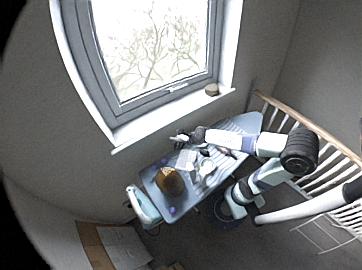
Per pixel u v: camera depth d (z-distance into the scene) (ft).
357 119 3.469
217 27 2.410
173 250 2.791
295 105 5.883
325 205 0.617
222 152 2.675
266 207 4.048
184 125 2.787
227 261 2.614
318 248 2.373
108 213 2.309
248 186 1.670
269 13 2.541
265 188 1.411
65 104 0.886
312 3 2.916
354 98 3.346
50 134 0.803
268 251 2.773
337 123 4.366
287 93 5.961
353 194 0.420
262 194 4.453
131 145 1.856
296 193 4.367
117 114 1.976
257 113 3.718
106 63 1.455
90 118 1.229
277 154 0.975
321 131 2.870
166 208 1.761
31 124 0.531
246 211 2.018
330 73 3.859
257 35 2.767
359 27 1.983
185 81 2.753
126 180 2.305
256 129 3.229
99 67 1.356
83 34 0.929
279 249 2.764
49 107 0.716
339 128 4.345
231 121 3.399
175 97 2.776
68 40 0.793
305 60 4.496
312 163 0.732
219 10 2.152
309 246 2.566
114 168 1.911
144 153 2.329
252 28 2.484
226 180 4.903
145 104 2.307
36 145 0.628
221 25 2.442
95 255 0.984
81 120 1.134
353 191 0.426
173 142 2.209
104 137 1.513
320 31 3.358
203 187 2.098
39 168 0.682
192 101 2.764
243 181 1.764
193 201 1.902
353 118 3.627
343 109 3.928
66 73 0.765
